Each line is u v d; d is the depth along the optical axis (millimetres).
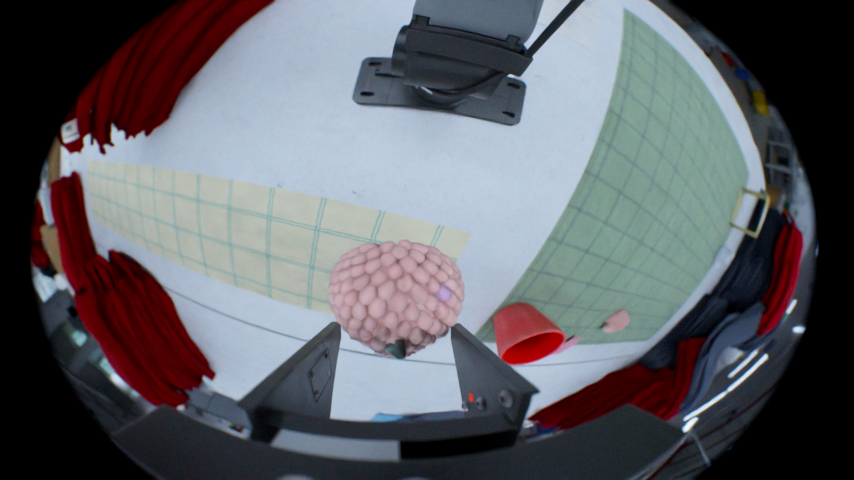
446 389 536
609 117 201
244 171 227
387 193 258
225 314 368
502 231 289
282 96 182
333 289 88
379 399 574
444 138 227
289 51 146
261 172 231
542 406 800
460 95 113
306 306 344
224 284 319
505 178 253
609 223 287
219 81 147
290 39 134
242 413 2691
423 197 262
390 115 210
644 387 498
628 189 257
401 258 87
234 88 161
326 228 275
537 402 732
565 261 319
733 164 197
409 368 455
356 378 485
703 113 152
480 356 67
